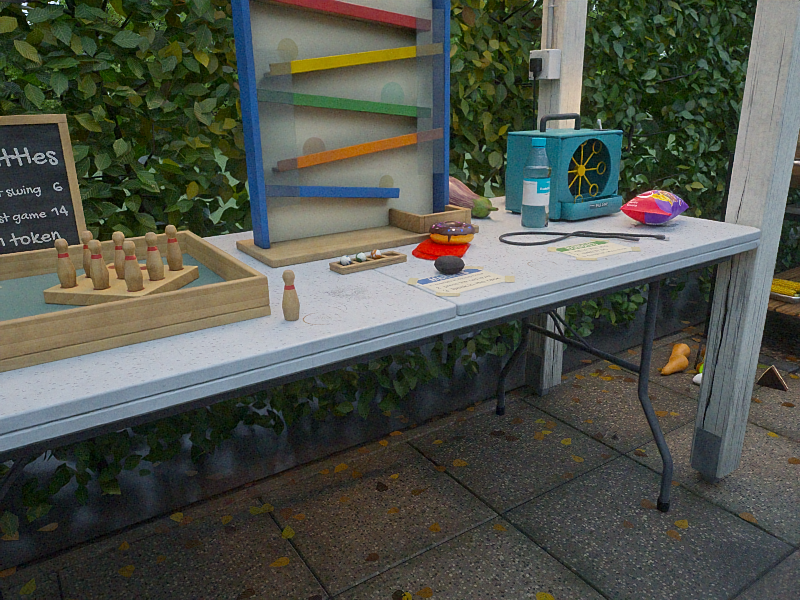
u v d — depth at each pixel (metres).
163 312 0.854
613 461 1.856
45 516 1.656
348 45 1.312
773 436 1.967
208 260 1.134
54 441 0.733
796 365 2.466
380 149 1.372
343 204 1.402
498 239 1.397
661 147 3.006
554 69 1.857
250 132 1.211
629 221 1.558
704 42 2.580
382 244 1.324
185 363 0.779
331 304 0.987
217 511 1.677
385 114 1.399
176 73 1.487
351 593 1.386
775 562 1.452
